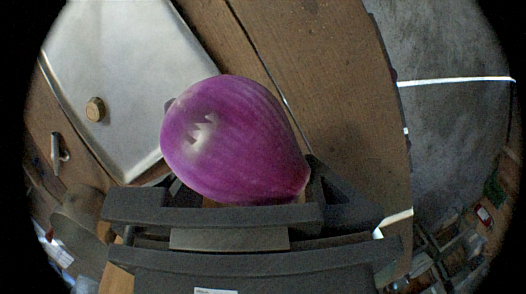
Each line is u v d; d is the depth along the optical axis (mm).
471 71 1021
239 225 70
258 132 88
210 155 82
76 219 216
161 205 75
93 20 171
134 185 294
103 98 223
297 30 220
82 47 184
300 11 210
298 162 104
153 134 256
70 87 204
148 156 268
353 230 101
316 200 104
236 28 213
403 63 989
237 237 70
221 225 70
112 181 287
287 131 101
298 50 231
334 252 62
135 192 78
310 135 283
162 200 77
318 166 120
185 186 101
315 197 106
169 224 70
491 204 1622
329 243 72
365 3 833
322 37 226
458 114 1176
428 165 1355
